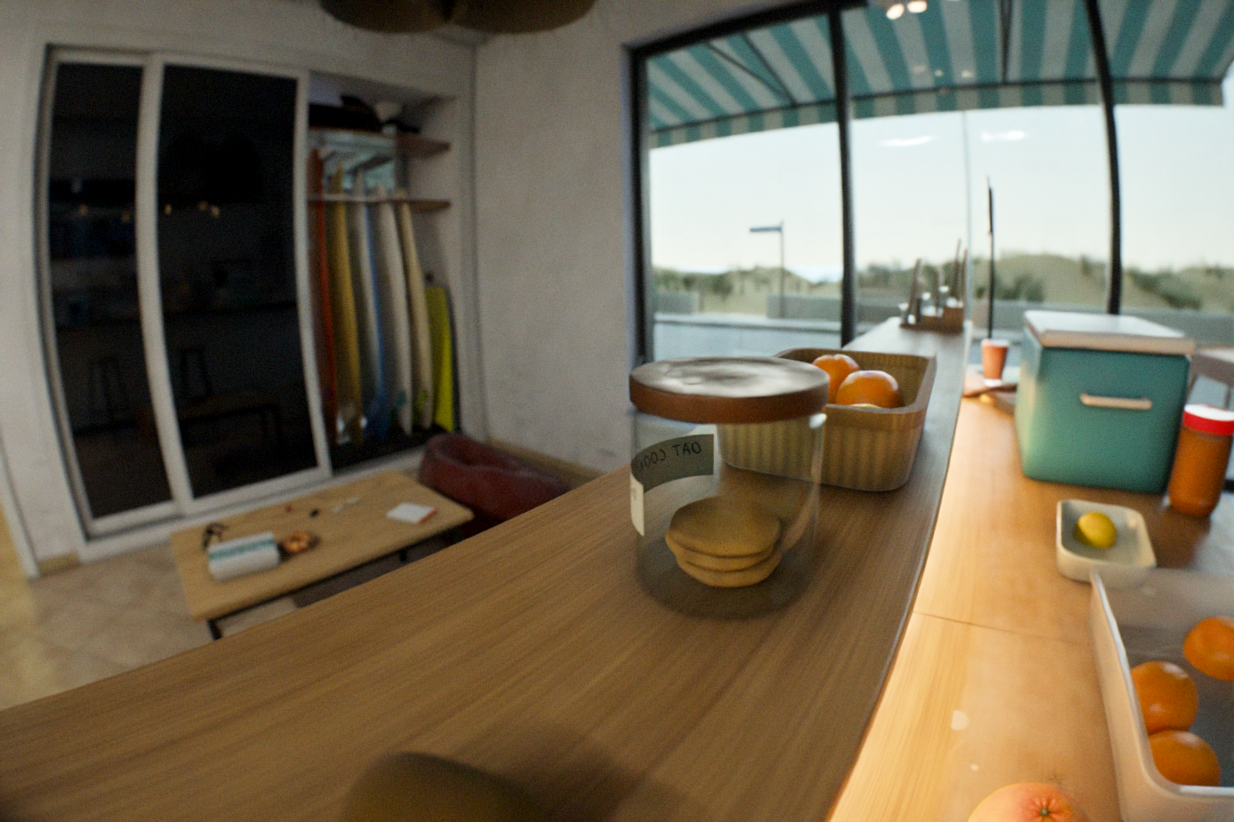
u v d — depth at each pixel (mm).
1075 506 521
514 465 2655
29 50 1211
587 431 2935
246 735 151
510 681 211
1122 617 336
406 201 3072
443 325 3489
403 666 215
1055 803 151
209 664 187
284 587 1154
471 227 3368
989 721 276
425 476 2330
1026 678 307
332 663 209
